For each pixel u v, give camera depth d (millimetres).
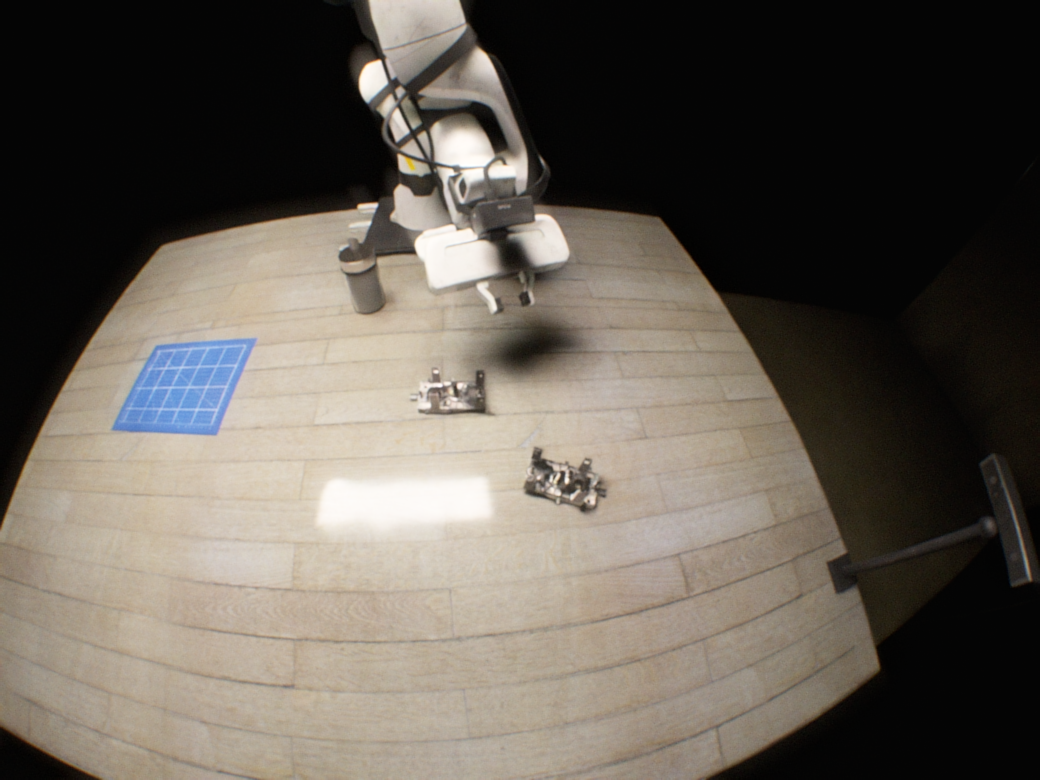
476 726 307
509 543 436
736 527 468
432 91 341
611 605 400
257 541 392
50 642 219
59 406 434
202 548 369
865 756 432
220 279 679
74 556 303
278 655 318
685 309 744
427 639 360
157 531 365
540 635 375
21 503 309
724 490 502
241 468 444
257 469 447
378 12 243
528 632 376
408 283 698
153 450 431
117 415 452
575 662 358
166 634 293
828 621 381
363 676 324
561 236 455
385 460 482
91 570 302
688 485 503
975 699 341
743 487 507
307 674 313
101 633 261
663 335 684
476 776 272
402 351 595
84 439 411
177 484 410
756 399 617
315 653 329
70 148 661
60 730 157
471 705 321
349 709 299
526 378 586
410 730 296
